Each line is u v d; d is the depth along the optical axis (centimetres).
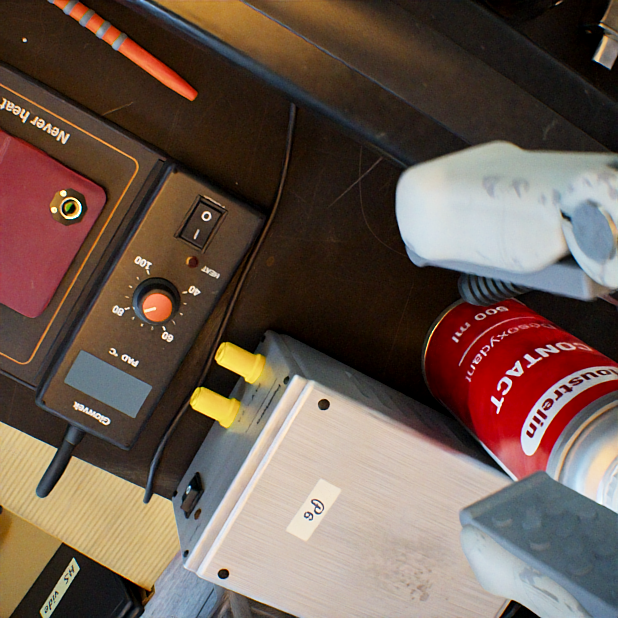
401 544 48.3
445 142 23.6
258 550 46.9
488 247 11.4
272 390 47.1
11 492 109.4
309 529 47.1
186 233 48.4
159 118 50.0
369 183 52.9
